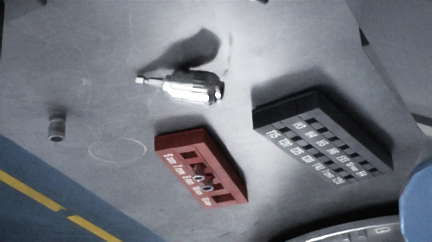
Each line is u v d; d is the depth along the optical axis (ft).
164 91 2.271
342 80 2.392
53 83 2.309
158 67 2.270
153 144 2.681
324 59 2.285
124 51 2.189
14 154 9.043
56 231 11.163
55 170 9.464
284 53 2.246
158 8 2.030
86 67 2.247
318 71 2.339
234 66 2.289
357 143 2.595
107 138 2.624
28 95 2.359
